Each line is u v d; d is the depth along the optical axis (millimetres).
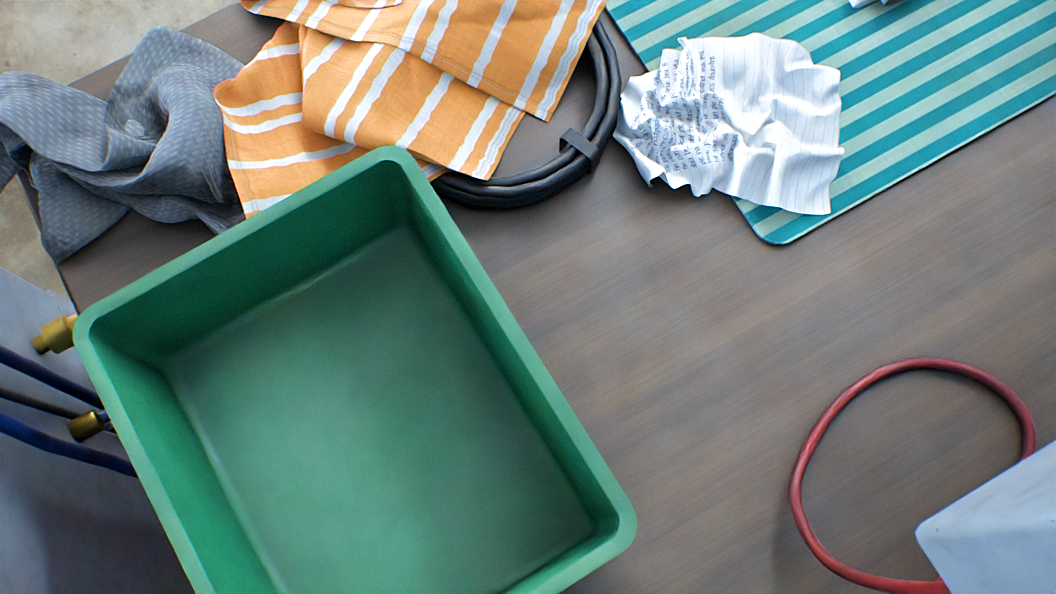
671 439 579
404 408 581
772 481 571
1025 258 608
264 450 575
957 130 629
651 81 636
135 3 1640
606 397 586
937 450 575
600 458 487
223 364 590
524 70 636
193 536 484
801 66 632
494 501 566
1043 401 583
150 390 548
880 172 621
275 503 567
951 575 285
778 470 573
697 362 591
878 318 598
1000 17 652
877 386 586
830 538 562
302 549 559
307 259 583
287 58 643
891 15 653
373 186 552
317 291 602
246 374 588
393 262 607
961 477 571
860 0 647
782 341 595
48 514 707
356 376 587
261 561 554
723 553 560
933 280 604
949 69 641
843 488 569
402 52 614
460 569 555
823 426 573
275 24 660
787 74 632
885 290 603
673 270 608
